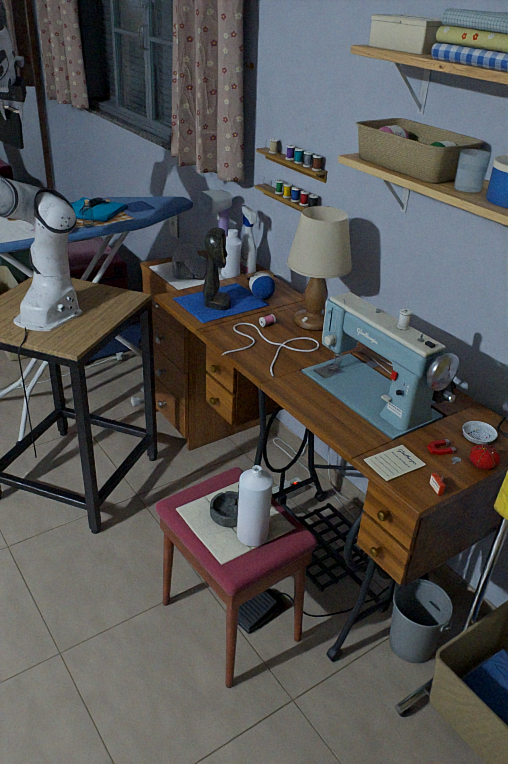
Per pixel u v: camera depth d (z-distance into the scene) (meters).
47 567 2.192
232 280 2.369
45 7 3.349
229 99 2.288
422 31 1.511
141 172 3.271
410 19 1.526
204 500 1.865
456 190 1.563
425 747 1.748
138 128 3.176
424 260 1.906
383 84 1.851
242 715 1.797
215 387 2.076
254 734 1.755
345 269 1.956
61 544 2.279
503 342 1.757
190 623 2.036
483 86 1.597
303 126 2.179
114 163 3.509
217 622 2.044
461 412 1.735
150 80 3.001
